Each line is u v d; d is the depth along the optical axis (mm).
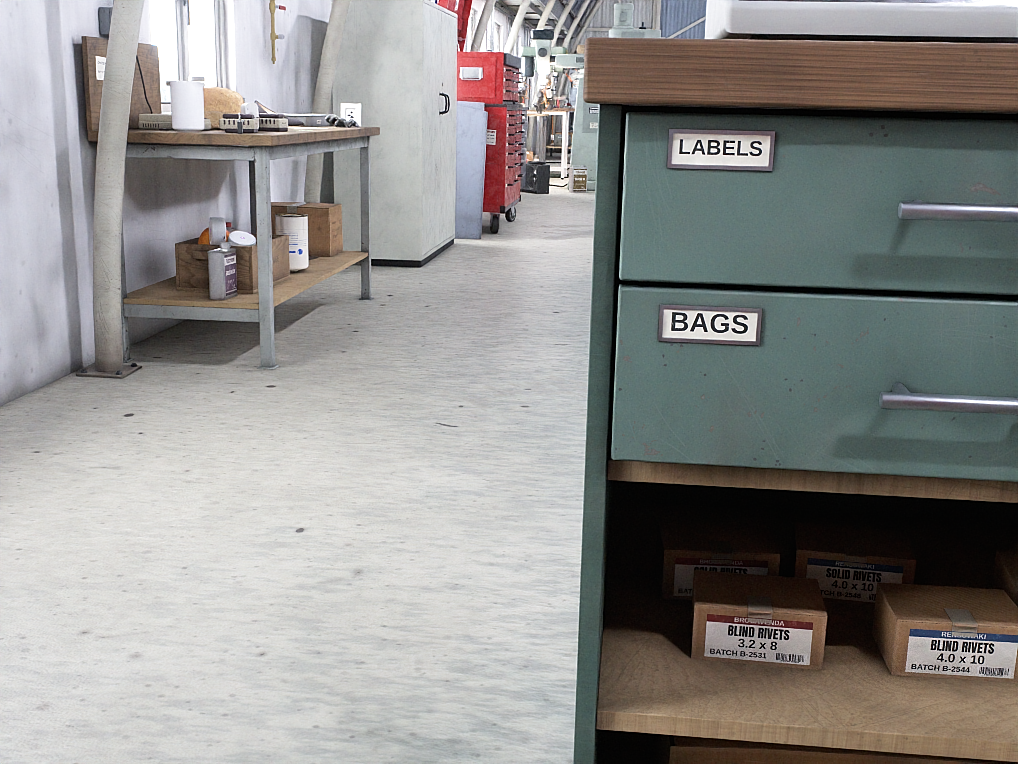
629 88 821
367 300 5406
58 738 1672
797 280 863
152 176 4438
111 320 3816
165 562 2313
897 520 1471
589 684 976
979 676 1058
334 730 1709
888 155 835
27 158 3527
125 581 2218
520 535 2499
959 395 831
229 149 3838
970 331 857
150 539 2431
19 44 3451
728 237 861
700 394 891
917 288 854
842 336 868
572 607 2146
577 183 12376
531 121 17829
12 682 1828
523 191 12232
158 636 1995
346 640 1995
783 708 1003
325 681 1853
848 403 880
